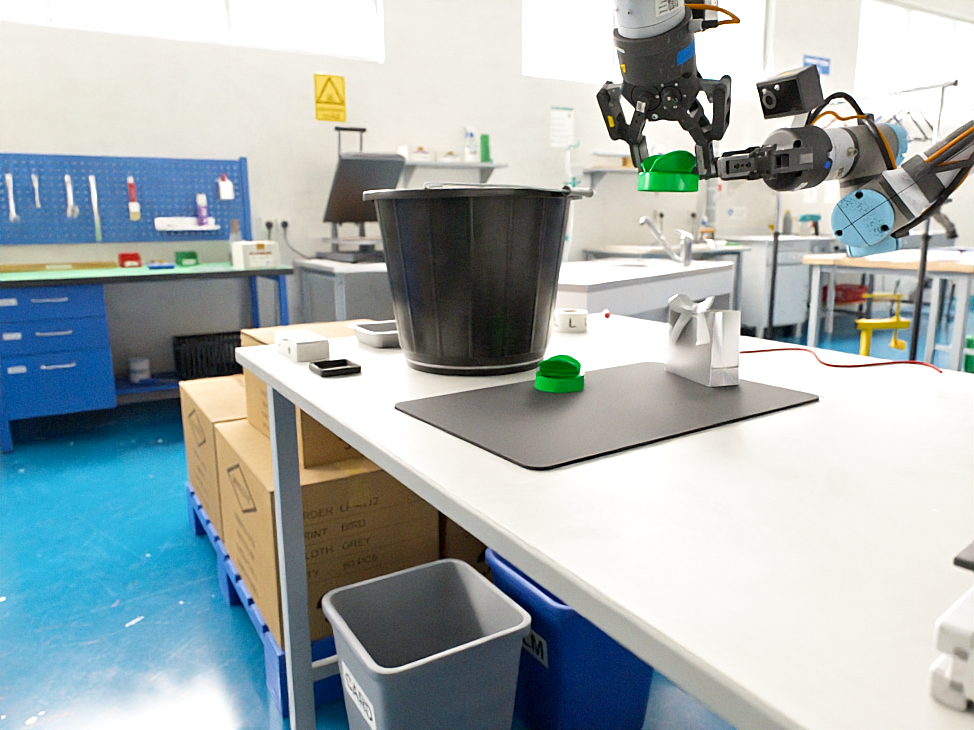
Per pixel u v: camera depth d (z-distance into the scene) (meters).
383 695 1.140
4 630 1.884
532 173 5.419
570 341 1.346
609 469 0.661
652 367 1.088
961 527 0.532
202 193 4.223
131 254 4.027
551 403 0.883
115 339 4.147
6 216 3.754
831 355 1.190
